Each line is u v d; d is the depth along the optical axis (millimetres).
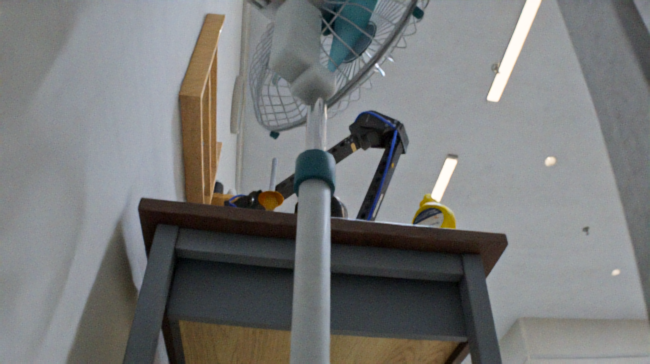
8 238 417
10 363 426
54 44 470
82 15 529
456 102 3345
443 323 829
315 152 579
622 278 4845
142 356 663
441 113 3412
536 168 3760
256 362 918
